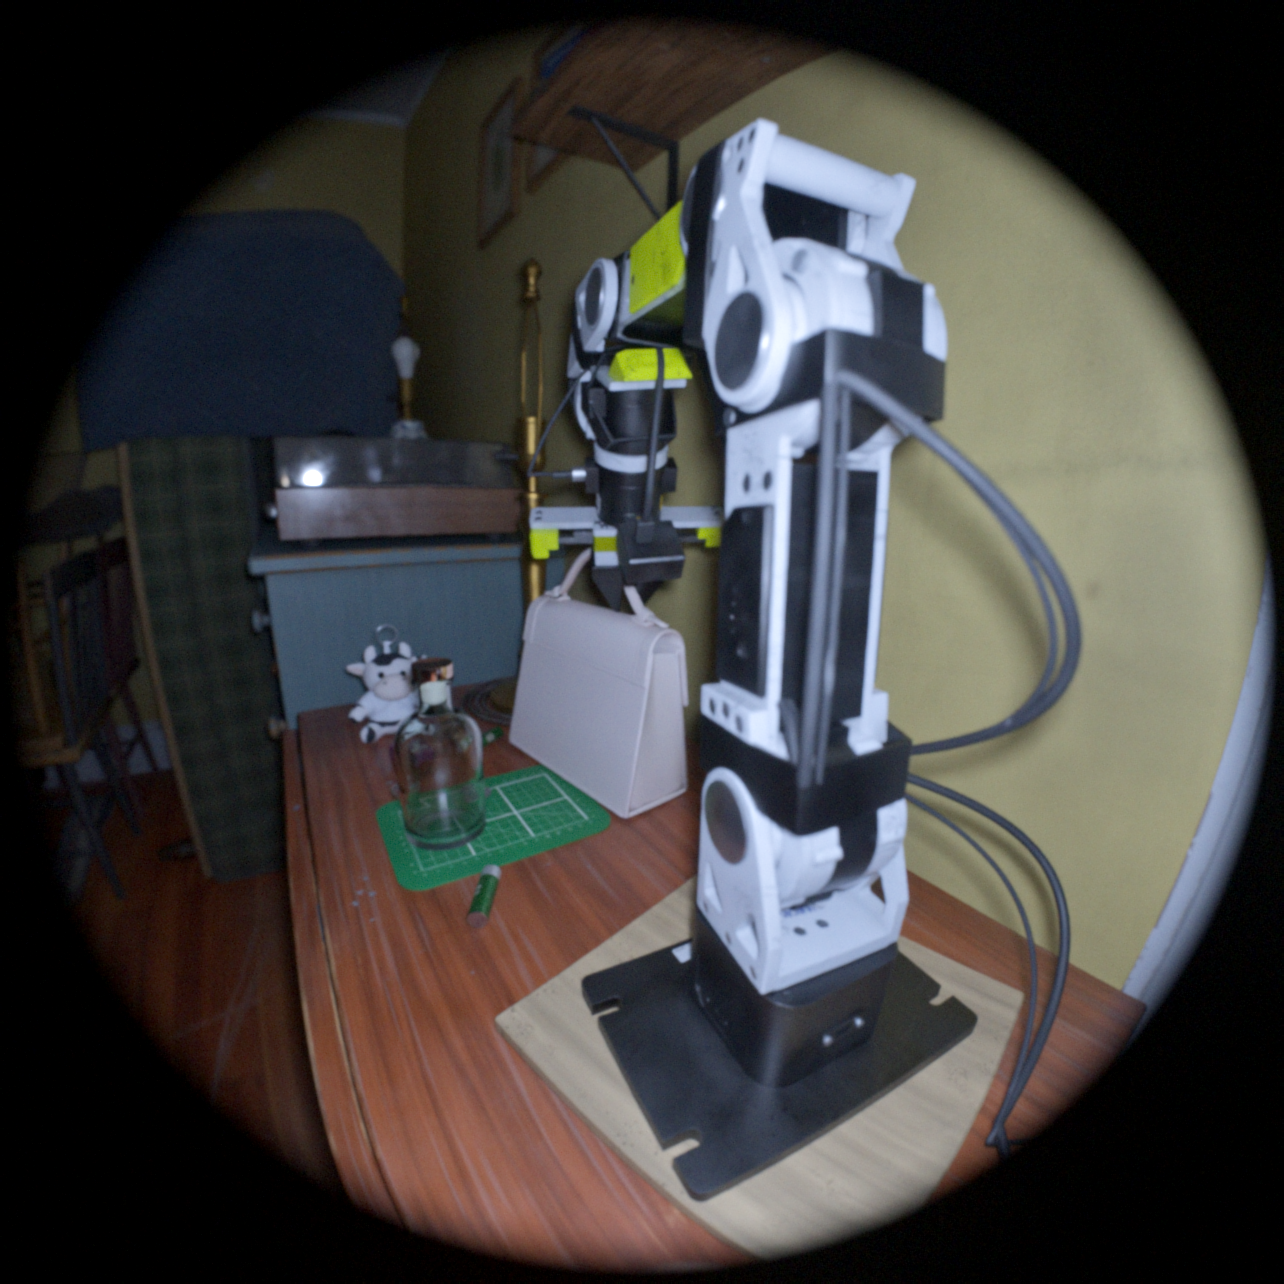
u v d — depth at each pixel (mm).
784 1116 219
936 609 460
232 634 1231
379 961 319
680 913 358
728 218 199
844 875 223
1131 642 338
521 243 1047
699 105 547
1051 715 390
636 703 468
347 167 1746
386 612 771
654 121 584
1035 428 372
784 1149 204
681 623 766
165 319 979
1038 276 347
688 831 466
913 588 475
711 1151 204
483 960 326
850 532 223
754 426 217
